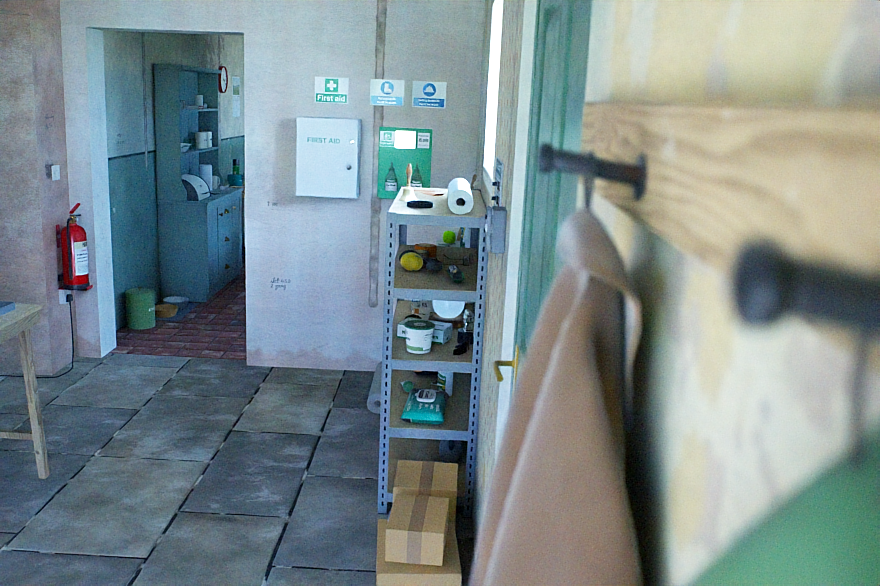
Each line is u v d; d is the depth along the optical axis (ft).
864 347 0.739
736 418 1.620
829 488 0.764
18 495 11.219
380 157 16.075
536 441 2.147
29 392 11.270
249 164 16.155
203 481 11.941
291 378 16.485
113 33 18.070
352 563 10.020
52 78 15.359
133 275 20.060
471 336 11.506
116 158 18.641
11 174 15.037
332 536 10.617
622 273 2.005
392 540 8.849
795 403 1.355
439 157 16.084
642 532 2.292
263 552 10.158
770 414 1.455
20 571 9.449
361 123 15.945
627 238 2.660
